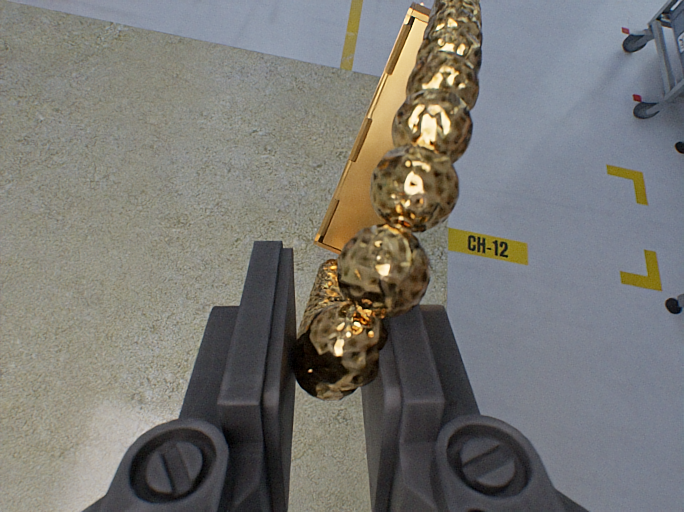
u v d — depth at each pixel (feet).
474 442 0.185
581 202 5.946
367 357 0.213
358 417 1.730
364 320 0.218
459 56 0.264
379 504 0.237
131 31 2.281
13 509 1.462
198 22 6.149
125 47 2.237
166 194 1.967
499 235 5.558
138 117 2.094
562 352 5.086
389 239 0.199
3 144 1.943
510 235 5.582
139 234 1.879
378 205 0.219
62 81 2.108
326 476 1.636
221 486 0.167
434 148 0.218
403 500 0.194
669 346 5.319
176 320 1.768
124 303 1.763
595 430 4.799
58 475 1.515
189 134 2.100
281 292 0.253
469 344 4.957
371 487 0.253
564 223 5.775
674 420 4.975
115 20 5.948
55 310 1.715
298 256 1.948
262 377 0.198
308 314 0.396
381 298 0.198
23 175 1.902
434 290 1.982
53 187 1.902
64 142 1.989
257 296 0.243
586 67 6.972
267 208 2.014
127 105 2.110
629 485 4.631
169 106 2.143
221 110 2.179
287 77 2.318
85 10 5.938
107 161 1.985
